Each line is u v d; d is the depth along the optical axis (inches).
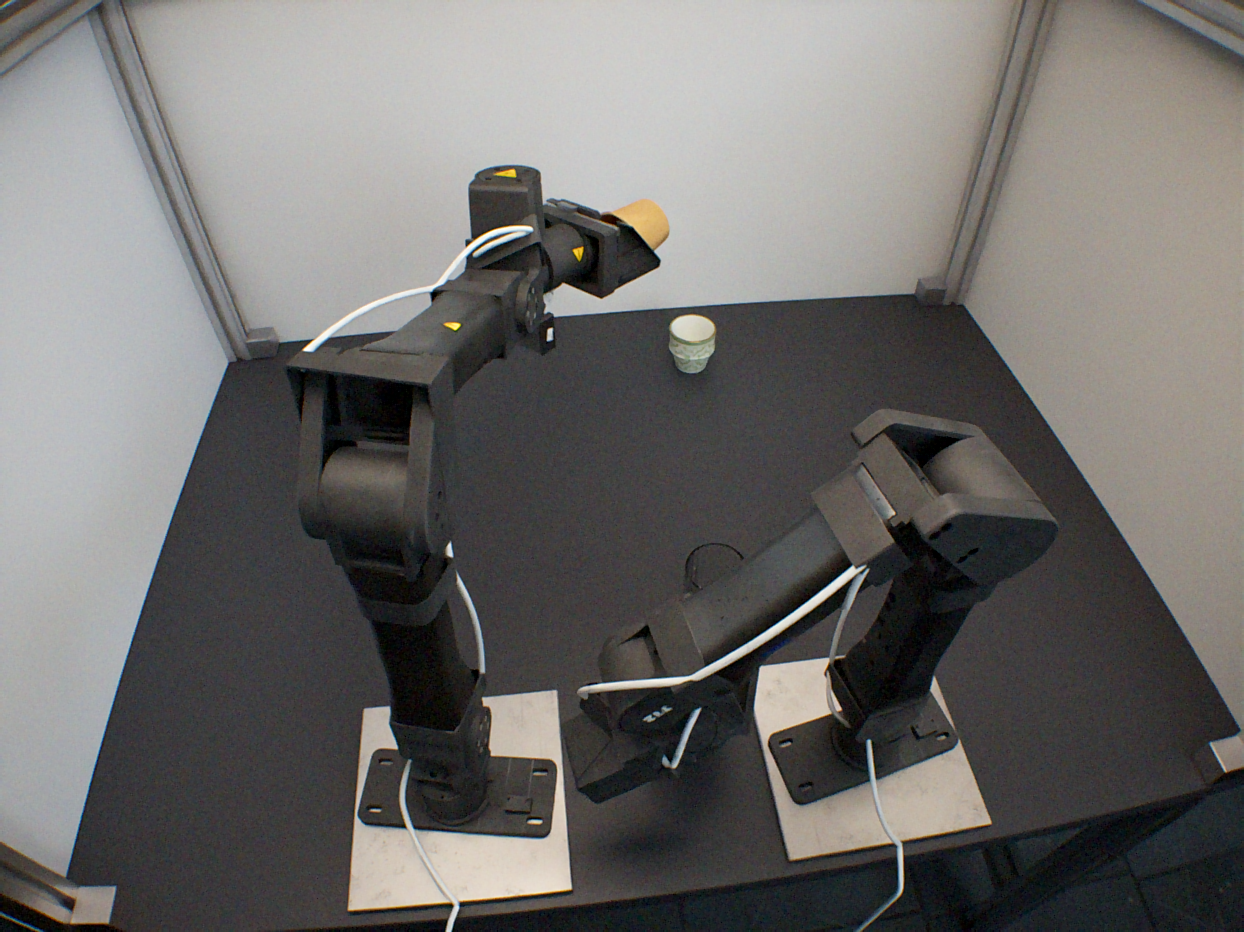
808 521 18.28
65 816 26.90
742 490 39.77
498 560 36.79
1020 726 30.71
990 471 18.01
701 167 43.64
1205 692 31.39
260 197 41.34
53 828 26.05
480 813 27.75
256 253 43.84
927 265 50.49
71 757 27.90
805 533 18.22
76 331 31.01
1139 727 30.44
